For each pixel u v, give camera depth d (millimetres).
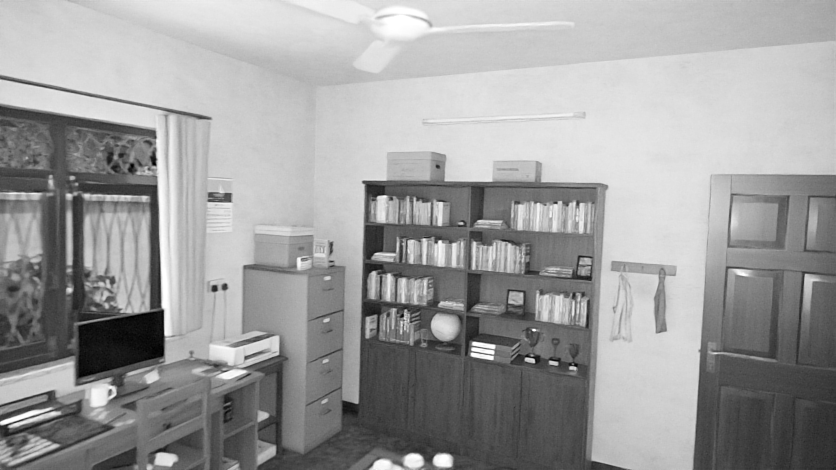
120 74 3026
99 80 2919
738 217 3087
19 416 2487
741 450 3120
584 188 3516
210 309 3707
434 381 3883
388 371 4060
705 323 3179
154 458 2740
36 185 2749
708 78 3272
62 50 2738
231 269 3863
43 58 2660
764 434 3067
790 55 3078
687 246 3357
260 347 3598
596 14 2694
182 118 3251
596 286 3409
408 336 4009
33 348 2778
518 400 3588
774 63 3115
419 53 3502
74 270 3510
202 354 3665
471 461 3730
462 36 3118
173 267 3251
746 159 3195
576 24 2851
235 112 3816
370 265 4199
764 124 3147
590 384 3403
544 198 3745
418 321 4083
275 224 4185
